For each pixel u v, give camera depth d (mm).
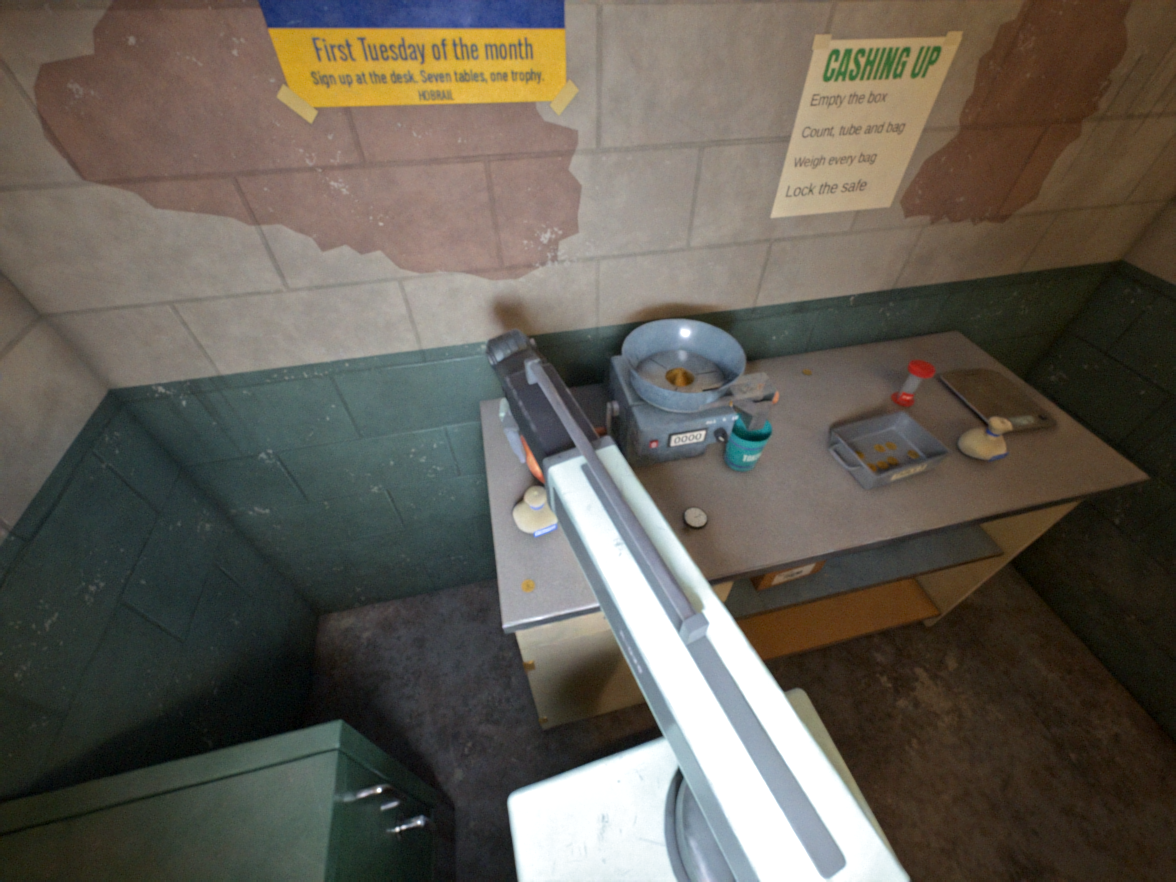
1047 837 1324
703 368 985
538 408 668
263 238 852
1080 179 1181
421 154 819
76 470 872
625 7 748
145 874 602
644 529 494
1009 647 1678
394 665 1615
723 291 1162
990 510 999
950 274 1298
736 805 359
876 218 1121
